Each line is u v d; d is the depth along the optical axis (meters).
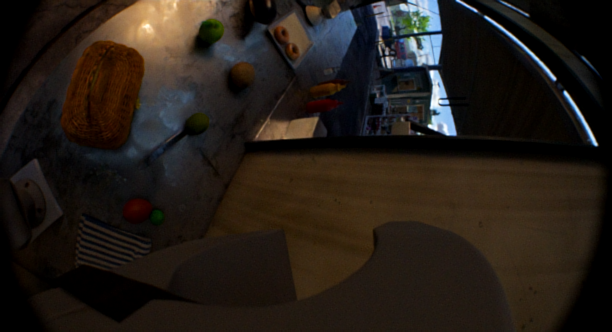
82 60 0.111
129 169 0.295
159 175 0.362
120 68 0.174
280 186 0.430
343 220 0.303
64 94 0.135
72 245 0.149
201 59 0.426
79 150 0.186
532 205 0.118
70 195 0.164
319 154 0.427
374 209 0.285
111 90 0.169
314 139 0.421
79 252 0.158
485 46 0.533
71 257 0.138
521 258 0.099
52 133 0.122
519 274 0.090
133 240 0.285
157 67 0.324
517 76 0.328
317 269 0.271
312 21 0.867
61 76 0.117
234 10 0.481
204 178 0.473
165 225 0.369
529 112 0.295
